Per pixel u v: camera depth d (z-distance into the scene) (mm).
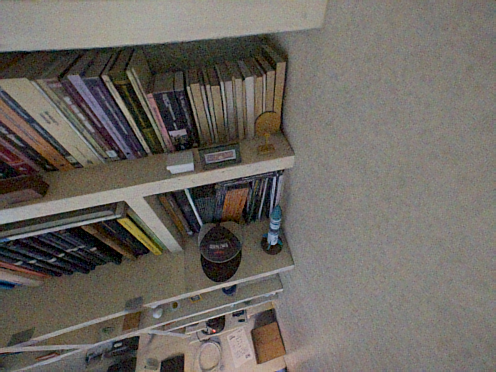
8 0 222
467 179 166
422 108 188
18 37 243
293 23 293
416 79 188
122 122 437
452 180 176
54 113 395
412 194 214
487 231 161
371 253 298
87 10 237
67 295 680
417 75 187
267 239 762
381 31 214
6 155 439
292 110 477
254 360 1539
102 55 439
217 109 467
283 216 749
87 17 241
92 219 520
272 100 494
